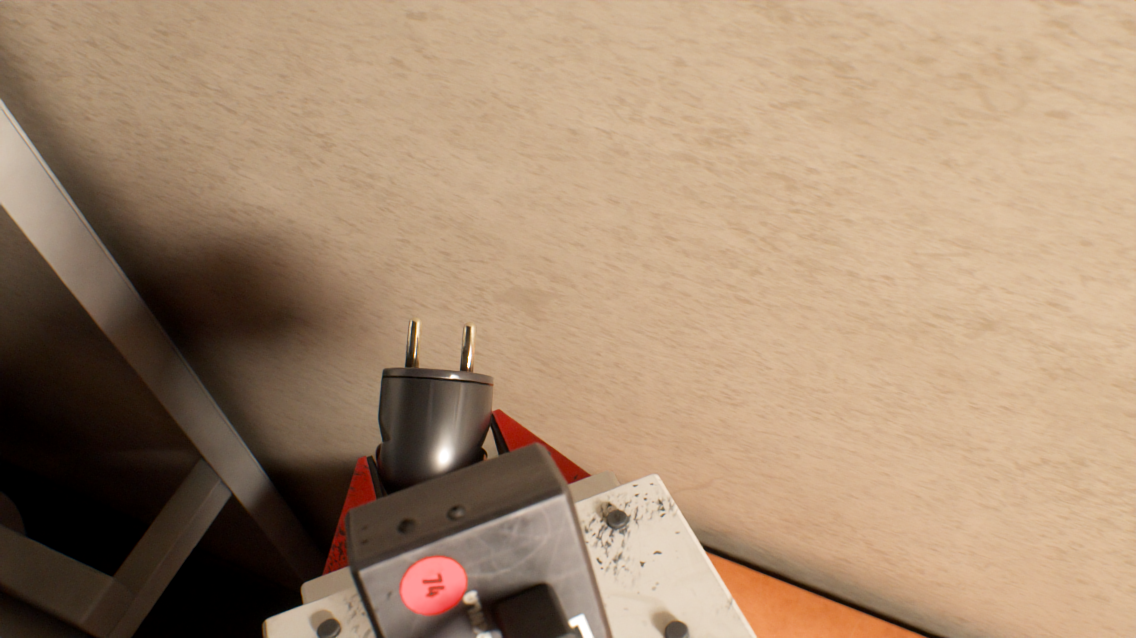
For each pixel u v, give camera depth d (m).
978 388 0.384
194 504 0.801
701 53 0.308
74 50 0.463
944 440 0.422
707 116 0.329
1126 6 0.241
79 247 0.582
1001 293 0.338
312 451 0.814
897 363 0.393
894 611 0.586
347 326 0.585
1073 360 0.349
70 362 0.905
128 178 0.548
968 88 0.278
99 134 0.520
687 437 0.518
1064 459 0.398
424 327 0.543
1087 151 0.279
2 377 1.068
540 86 0.351
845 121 0.306
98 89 0.483
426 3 0.341
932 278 0.346
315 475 0.867
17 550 0.737
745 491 0.540
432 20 0.347
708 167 0.348
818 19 0.281
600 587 0.249
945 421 0.411
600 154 0.366
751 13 0.289
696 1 0.293
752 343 0.424
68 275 0.581
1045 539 0.452
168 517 0.794
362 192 0.457
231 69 0.422
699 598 0.242
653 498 0.271
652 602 0.244
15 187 0.526
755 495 0.539
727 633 0.233
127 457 1.129
